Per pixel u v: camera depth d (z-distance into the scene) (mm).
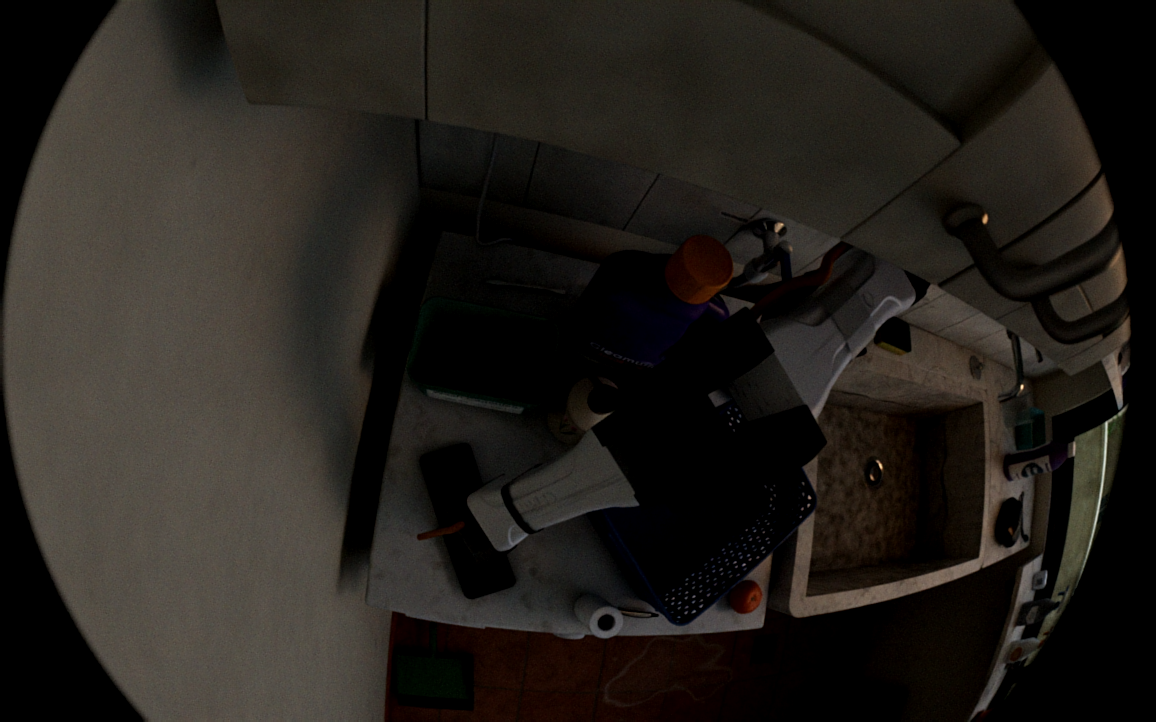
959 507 840
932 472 972
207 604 189
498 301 667
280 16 88
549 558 576
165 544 153
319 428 413
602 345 568
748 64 97
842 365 252
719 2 82
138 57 80
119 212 105
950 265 152
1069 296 132
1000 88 72
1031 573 671
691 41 94
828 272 268
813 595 610
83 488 92
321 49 102
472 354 632
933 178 112
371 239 479
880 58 87
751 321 235
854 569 857
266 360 275
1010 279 98
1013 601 641
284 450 326
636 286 469
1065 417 793
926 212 129
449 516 449
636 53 101
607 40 99
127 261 118
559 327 675
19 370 52
